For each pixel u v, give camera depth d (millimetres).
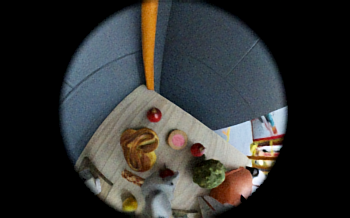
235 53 113
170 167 174
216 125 481
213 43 133
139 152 139
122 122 201
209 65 211
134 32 91
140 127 213
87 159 84
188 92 406
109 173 104
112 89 166
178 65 291
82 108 83
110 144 153
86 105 94
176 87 429
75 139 68
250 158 225
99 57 70
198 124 276
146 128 203
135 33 96
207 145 236
